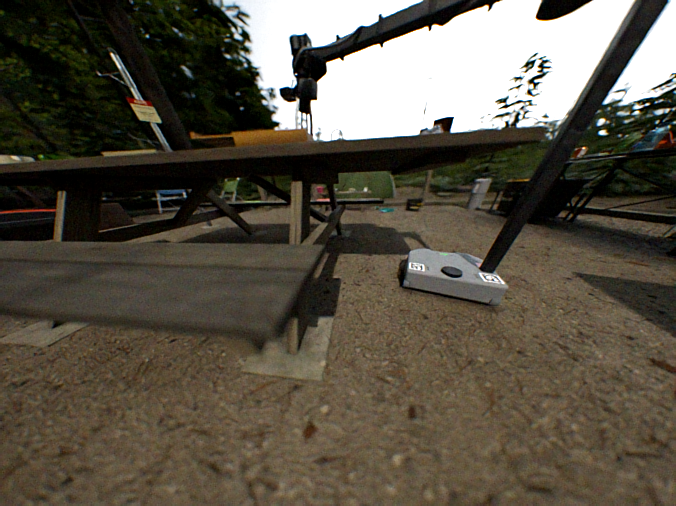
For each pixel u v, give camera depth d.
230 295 0.212
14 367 0.460
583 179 1.553
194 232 1.839
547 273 0.816
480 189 2.471
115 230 0.755
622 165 3.046
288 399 0.368
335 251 1.178
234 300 0.202
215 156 0.423
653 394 0.356
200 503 0.251
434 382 0.391
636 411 0.332
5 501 0.259
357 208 3.183
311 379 0.404
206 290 0.224
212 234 1.732
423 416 0.335
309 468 0.279
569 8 0.378
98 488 0.267
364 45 0.470
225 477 0.273
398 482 0.263
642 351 0.443
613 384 0.376
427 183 2.674
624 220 1.699
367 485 0.261
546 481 0.259
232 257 0.328
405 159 0.533
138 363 0.459
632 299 0.627
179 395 0.384
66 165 0.487
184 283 0.243
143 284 0.244
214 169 0.619
